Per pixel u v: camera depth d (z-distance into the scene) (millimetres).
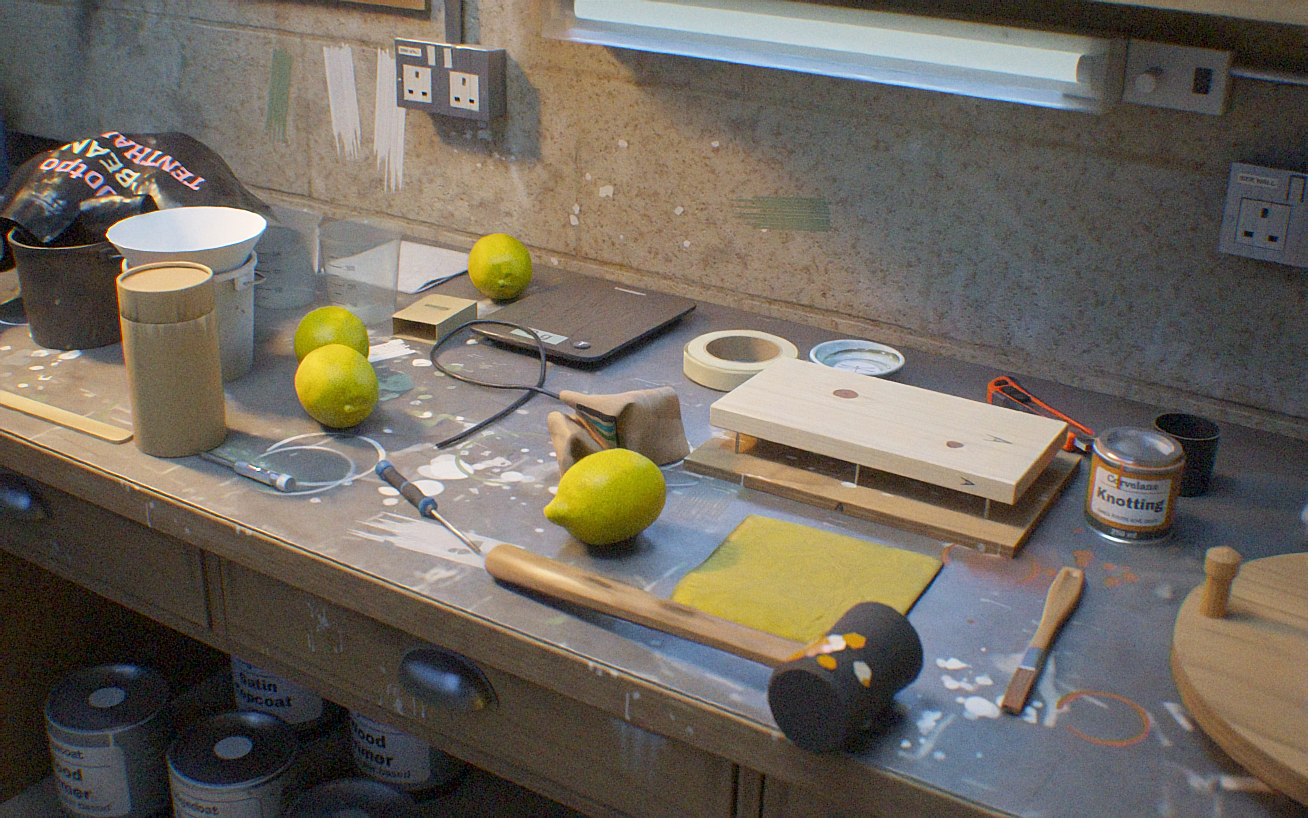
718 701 987
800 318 1676
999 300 1540
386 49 1880
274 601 1297
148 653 2039
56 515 1448
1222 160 1375
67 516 1438
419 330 1616
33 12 2241
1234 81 1347
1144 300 1457
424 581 1123
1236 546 1206
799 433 1274
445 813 1888
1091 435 1370
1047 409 1423
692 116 1670
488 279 1681
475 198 1877
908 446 1243
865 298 1624
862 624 964
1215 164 1380
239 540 1205
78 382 1462
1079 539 1212
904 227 1573
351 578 1143
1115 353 1490
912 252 1577
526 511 1233
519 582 1102
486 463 1316
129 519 1380
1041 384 1524
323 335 1432
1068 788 908
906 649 964
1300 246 1323
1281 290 1382
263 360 1529
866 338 1635
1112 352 1492
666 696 1003
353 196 1990
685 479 1297
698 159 1683
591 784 1152
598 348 1535
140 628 2016
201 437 1313
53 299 1513
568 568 1089
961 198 1528
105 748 1757
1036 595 1126
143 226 1490
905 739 953
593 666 1032
